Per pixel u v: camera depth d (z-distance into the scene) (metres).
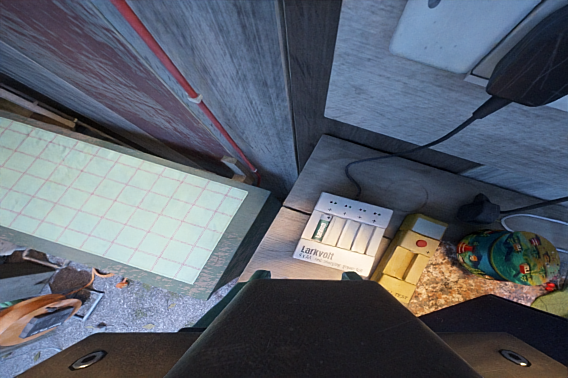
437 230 0.244
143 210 0.511
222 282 0.565
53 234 0.492
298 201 0.275
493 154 0.213
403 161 0.292
